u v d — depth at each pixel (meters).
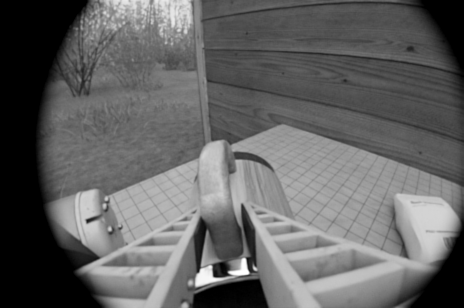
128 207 0.439
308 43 0.796
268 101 1.054
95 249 0.135
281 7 0.818
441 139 0.576
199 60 1.364
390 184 0.542
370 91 0.694
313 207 0.461
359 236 0.384
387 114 0.676
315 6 0.723
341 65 0.737
